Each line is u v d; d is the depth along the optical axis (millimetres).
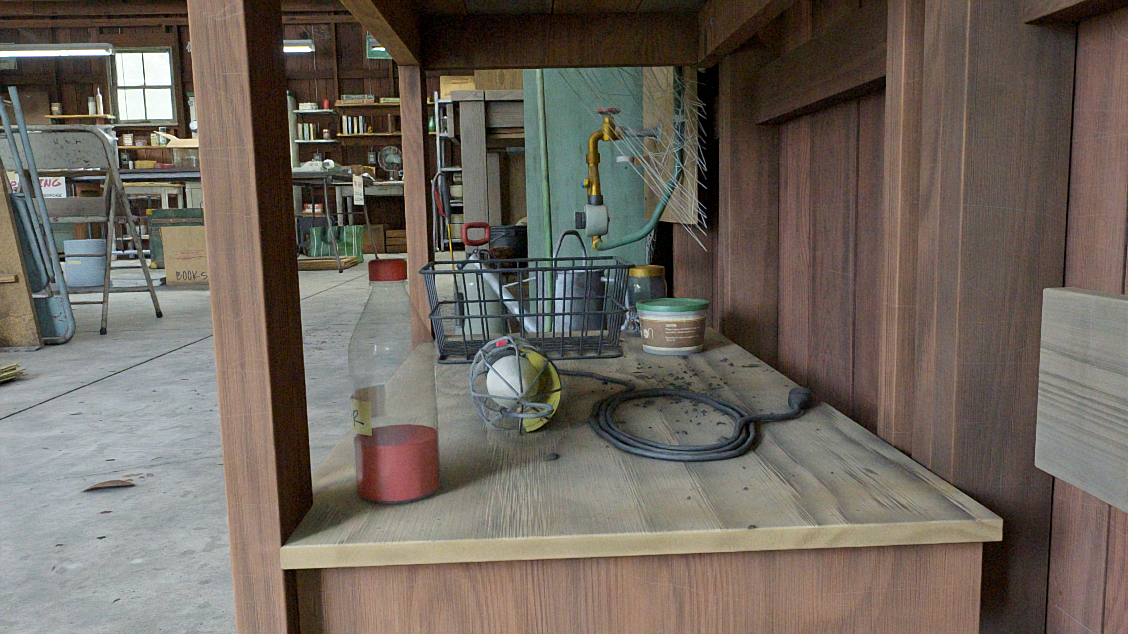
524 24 1485
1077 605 686
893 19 791
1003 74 663
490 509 666
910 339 808
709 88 1968
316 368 2378
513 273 3264
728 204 1468
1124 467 468
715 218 1976
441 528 629
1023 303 688
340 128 9274
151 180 5758
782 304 1465
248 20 561
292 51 9226
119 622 909
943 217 704
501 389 907
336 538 614
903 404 816
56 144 3199
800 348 1373
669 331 1323
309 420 1780
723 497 681
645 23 1494
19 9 8751
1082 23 660
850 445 817
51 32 9017
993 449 703
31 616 927
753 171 1458
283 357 617
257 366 584
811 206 1300
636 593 644
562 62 1496
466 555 608
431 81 9325
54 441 1660
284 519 609
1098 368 487
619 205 2411
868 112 1079
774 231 1473
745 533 615
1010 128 669
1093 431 493
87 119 9225
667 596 646
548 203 1944
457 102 2975
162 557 1080
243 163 566
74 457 1545
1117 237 627
